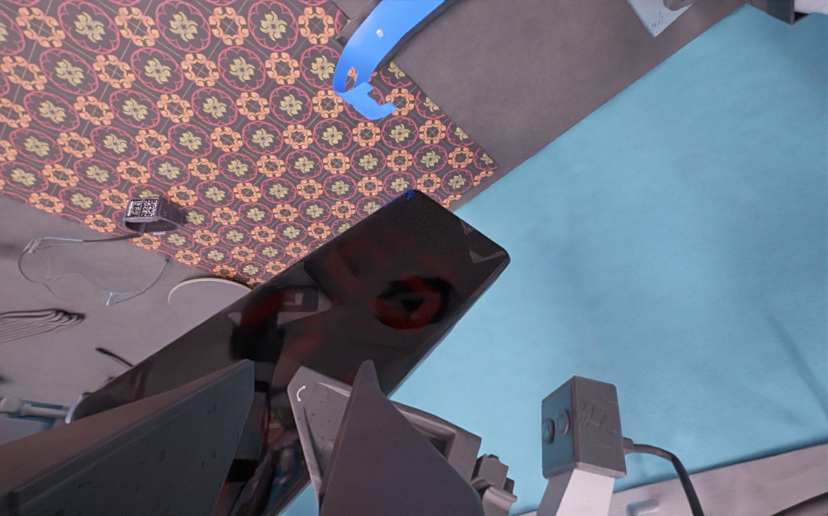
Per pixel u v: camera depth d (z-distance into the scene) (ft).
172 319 2.456
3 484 0.181
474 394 1.568
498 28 1.374
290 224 1.951
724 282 1.149
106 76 1.328
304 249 2.102
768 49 1.331
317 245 2.091
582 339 1.364
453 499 0.170
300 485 0.521
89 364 2.743
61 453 0.209
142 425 0.251
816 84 1.193
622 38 1.455
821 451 0.884
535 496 1.263
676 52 1.570
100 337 2.509
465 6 1.308
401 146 1.684
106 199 1.705
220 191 1.747
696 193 1.302
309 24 1.284
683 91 1.481
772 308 1.052
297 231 1.994
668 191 1.368
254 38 1.295
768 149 1.210
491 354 1.589
